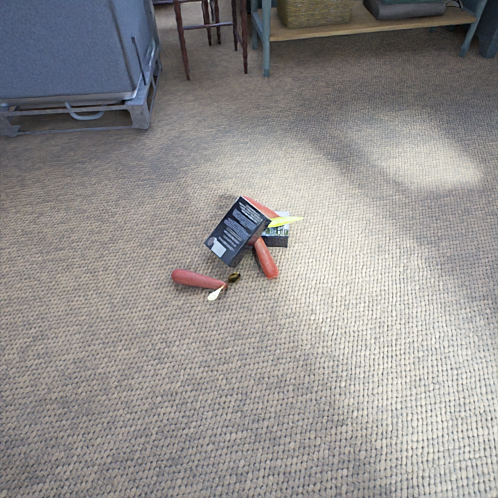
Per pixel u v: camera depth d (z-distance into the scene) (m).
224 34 2.197
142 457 0.774
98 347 0.935
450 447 0.771
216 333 0.951
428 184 1.296
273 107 1.652
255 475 0.748
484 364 0.882
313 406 0.830
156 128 1.567
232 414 0.824
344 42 2.081
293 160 1.402
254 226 1.031
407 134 1.493
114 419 0.824
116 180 1.354
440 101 1.649
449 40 2.064
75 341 0.947
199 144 1.485
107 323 0.978
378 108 1.624
